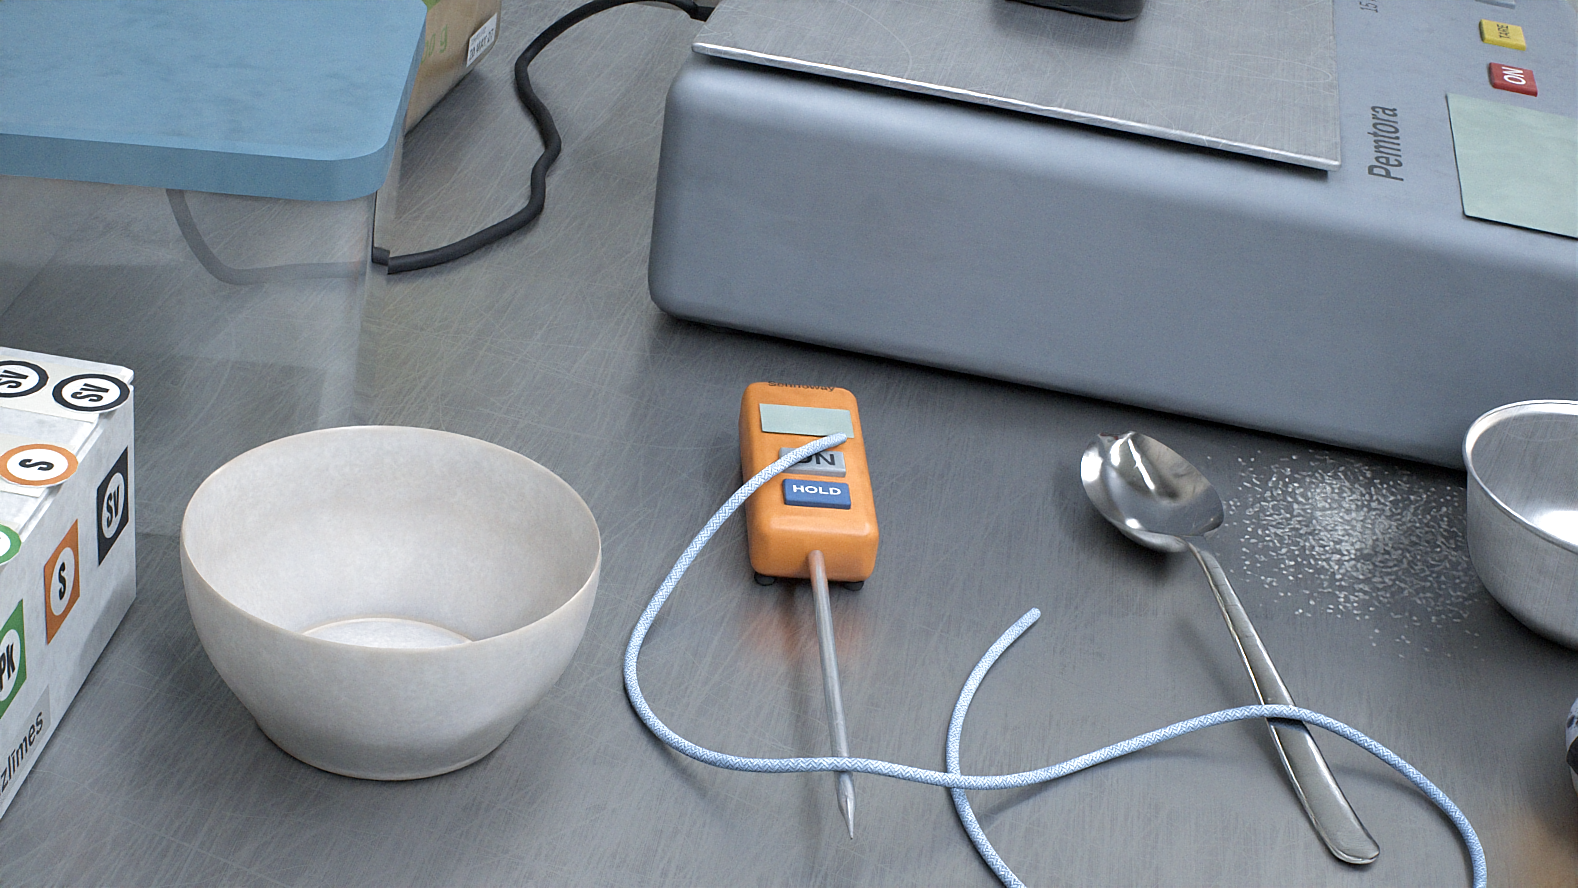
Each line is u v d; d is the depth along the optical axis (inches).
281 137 24.29
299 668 21.92
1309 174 29.78
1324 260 29.58
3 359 23.83
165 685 24.13
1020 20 32.32
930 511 28.75
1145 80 30.95
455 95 37.81
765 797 23.78
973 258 30.43
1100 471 29.43
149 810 22.45
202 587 22.32
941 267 30.56
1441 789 25.09
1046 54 31.32
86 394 23.39
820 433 28.19
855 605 26.86
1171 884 23.30
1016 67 30.78
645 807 23.43
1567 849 24.40
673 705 24.90
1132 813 24.20
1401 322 29.75
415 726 22.34
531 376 30.42
